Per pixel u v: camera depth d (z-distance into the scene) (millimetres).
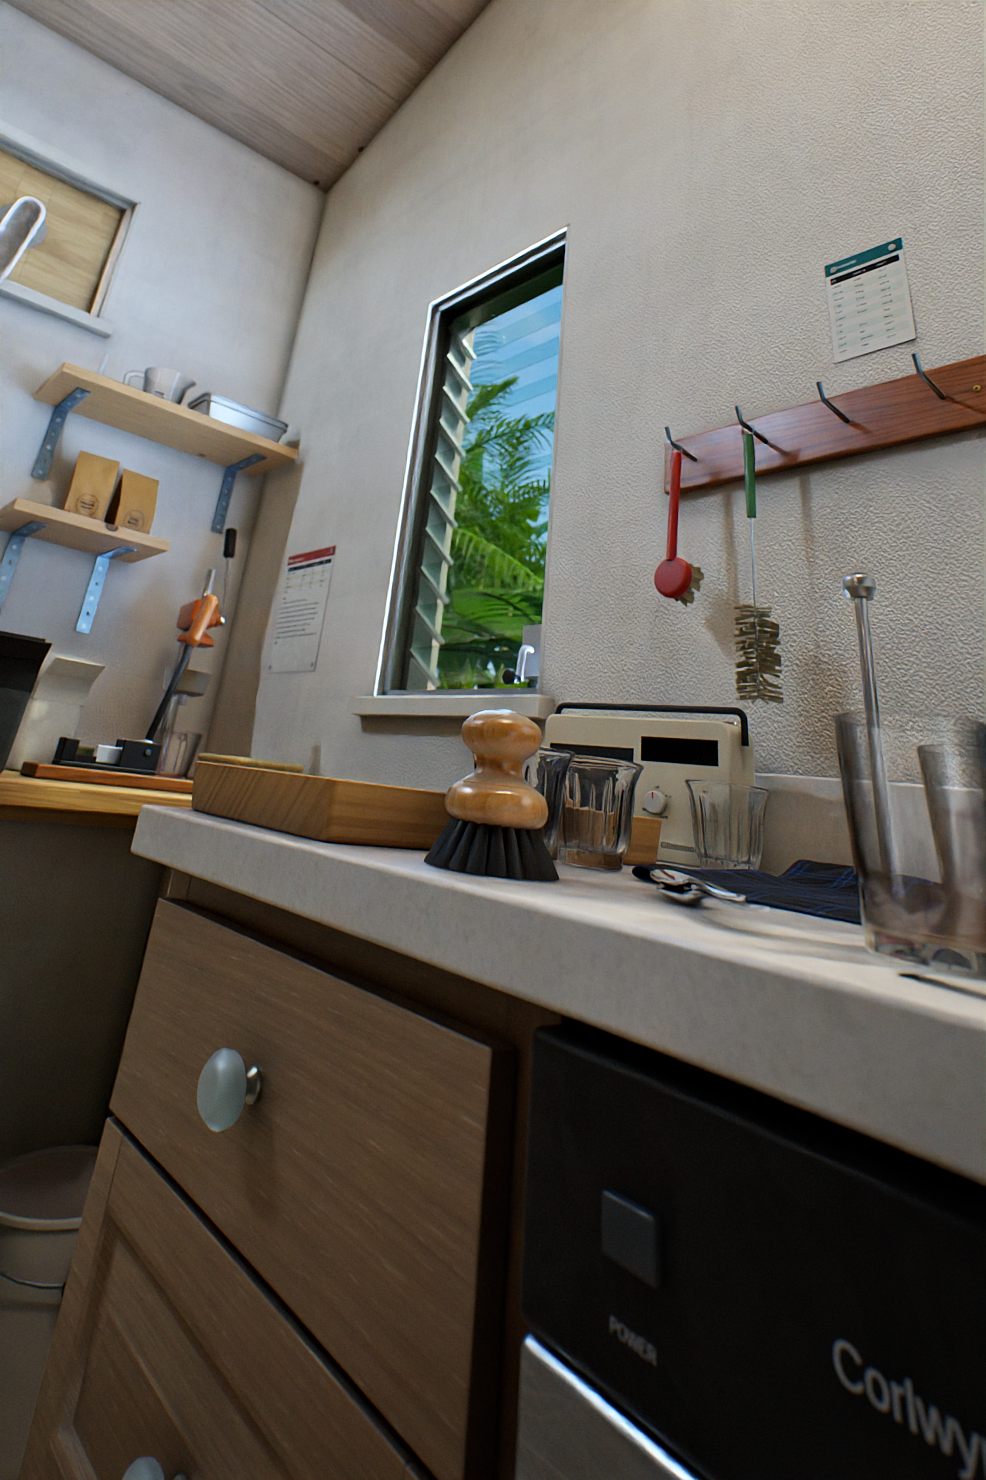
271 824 607
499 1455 339
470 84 2206
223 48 2341
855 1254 250
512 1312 353
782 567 1020
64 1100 1671
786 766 930
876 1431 235
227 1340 445
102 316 2145
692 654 1074
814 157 1212
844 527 977
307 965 502
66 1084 1679
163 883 1862
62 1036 1694
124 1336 514
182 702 1818
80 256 2201
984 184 995
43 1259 1275
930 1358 232
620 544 1236
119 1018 1766
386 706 1475
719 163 1362
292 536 2067
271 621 1994
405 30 2343
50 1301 1265
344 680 1667
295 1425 394
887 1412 235
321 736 1659
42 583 1887
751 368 1165
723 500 1123
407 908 426
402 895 432
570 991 339
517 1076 388
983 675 815
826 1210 258
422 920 415
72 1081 1687
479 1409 338
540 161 1795
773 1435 252
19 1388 1228
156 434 2097
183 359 2266
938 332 973
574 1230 315
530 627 1324
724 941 318
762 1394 257
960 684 827
